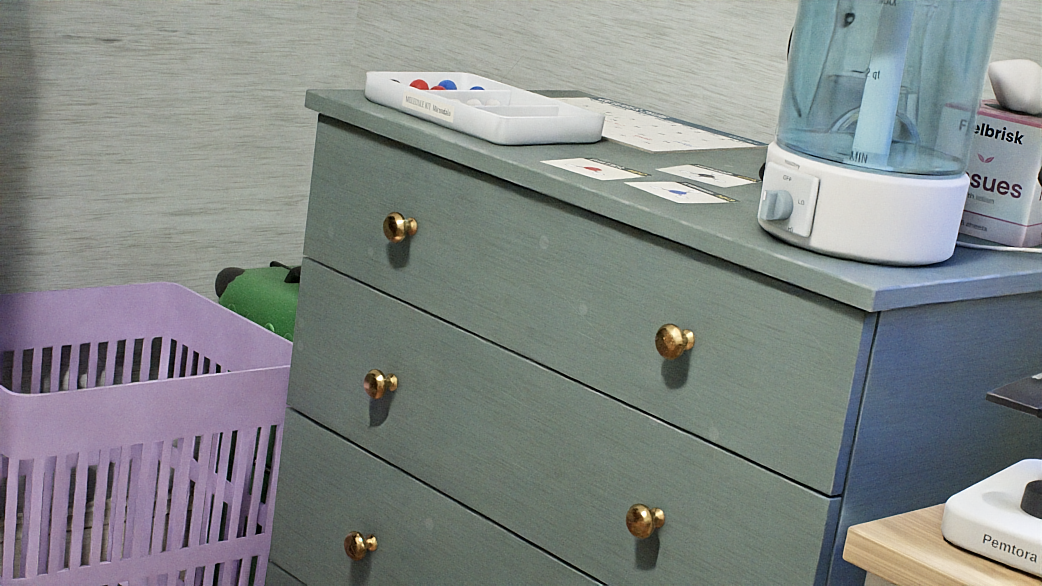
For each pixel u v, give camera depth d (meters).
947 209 1.689
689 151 2.126
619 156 2.039
